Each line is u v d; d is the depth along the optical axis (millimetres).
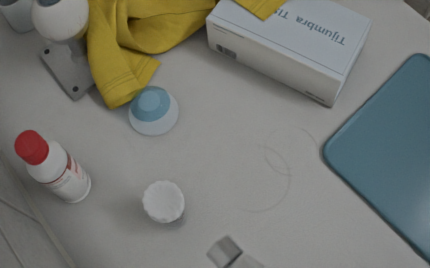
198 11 523
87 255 432
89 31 503
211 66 527
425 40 537
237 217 446
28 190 465
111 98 490
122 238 440
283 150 477
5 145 491
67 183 409
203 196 457
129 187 464
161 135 490
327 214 444
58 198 460
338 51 460
